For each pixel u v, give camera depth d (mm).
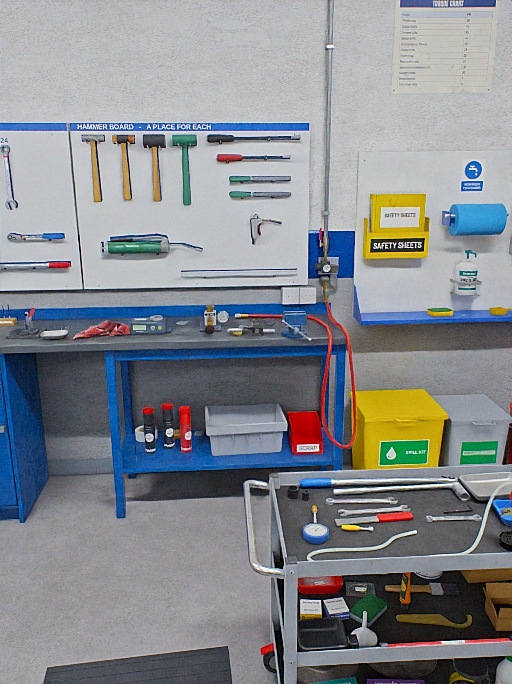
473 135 3092
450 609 1755
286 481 1918
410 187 3124
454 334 3371
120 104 2940
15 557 2719
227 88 2953
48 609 2396
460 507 1787
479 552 1580
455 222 3057
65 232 3051
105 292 3177
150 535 2866
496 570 1862
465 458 3095
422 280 3260
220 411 3255
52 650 2194
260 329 2832
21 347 2716
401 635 1659
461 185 3138
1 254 3059
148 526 2939
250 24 2886
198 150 2990
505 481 1914
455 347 3392
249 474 3428
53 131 2923
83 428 3371
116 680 2057
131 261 3112
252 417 3283
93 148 2929
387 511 1764
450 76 3006
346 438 3497
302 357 3347
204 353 2820
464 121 3071
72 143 2943
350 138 3054
